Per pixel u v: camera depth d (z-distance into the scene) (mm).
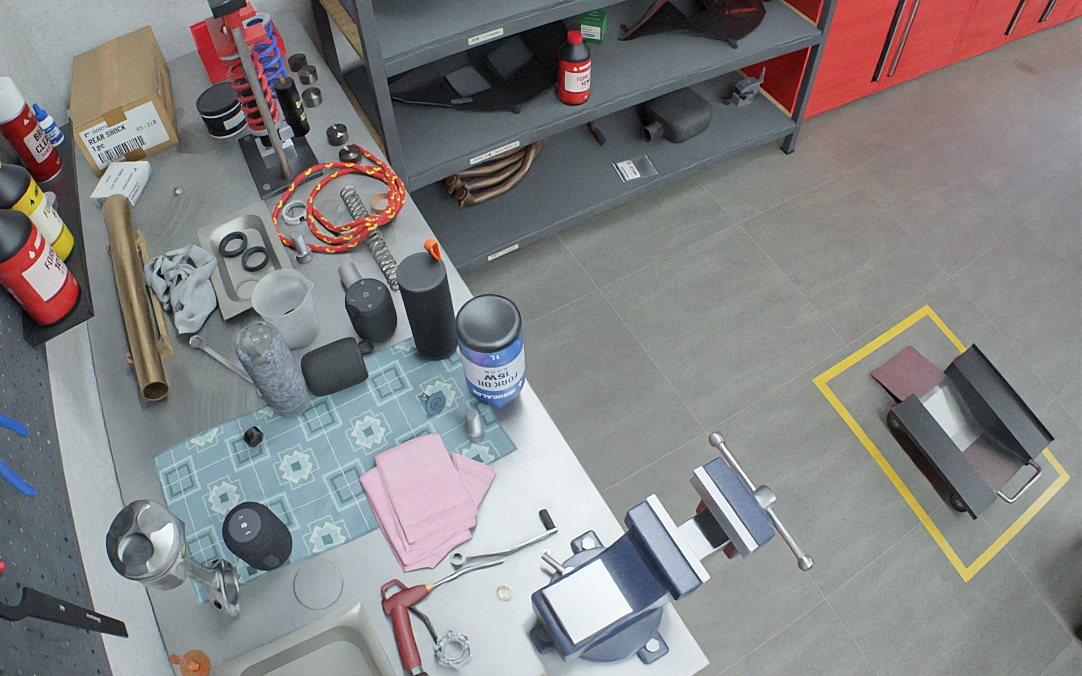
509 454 1091
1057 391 2102
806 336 2252
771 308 2314
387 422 1122
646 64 2084
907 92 2968
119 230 1283
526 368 2213
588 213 2359
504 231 2291
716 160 2498
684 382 2173
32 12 1439
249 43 1147
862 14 2400
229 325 1233
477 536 1021
